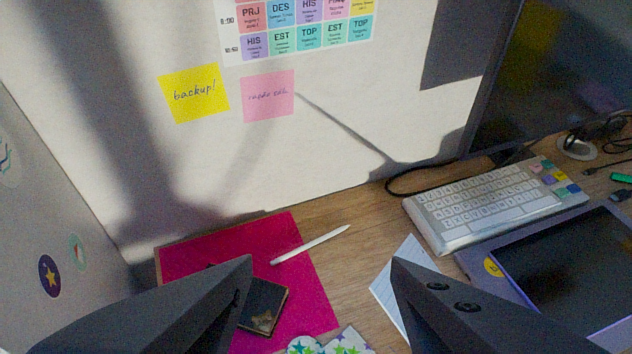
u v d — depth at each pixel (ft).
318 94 1.954
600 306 1.921
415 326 0.386
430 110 2.334
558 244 2.153
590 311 1.906
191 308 0.301
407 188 2.562
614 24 1.485
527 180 2.463
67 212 1.642
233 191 2.221
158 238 2.273
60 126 1.601
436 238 2.212
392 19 1.804
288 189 2.378
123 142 1.755
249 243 2.299
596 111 1.882
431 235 2.243
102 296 1.757
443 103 2.332
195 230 2.338
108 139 1.718
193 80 1.665
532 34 1.367
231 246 2.287
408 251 1.637
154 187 1.998
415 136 2.455
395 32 1.859
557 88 1.641
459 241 2.215
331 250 2.265
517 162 2.671
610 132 2.843
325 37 1.742
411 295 0.393
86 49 1.434
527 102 1.635
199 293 0.330
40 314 1.206
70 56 1.432
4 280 1.076
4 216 1.168
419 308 0.371
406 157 2.573
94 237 1.876
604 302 1.934
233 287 0.404
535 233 2.202
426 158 2.661
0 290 1.046
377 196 2.522
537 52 1.441
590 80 1.685
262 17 1.579
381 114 2.211
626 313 1.897
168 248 2.285
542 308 1.918
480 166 2.681
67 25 1.360
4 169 1.242
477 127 1.635
